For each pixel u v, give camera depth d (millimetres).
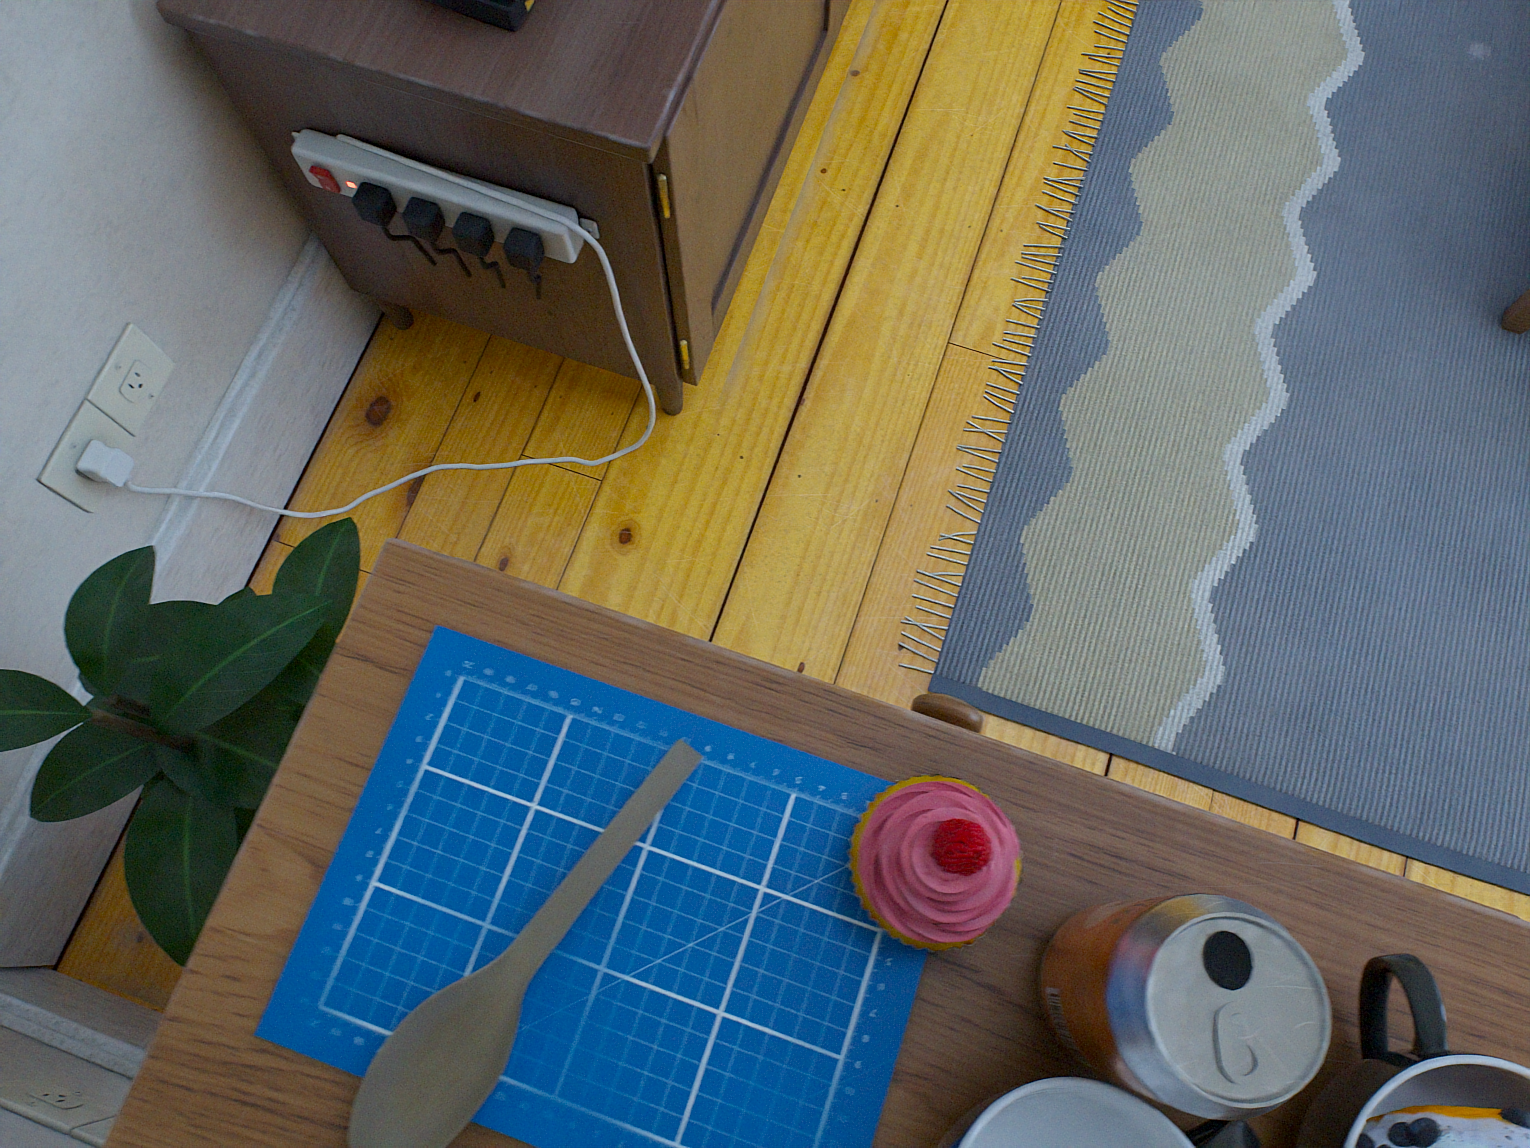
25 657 1065
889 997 449
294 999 450
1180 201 1512
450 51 912
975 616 1343
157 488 1134
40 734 652
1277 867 466
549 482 1402
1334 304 1464
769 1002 449
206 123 1071
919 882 405
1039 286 1477
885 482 1399
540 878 464
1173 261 1484
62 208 938
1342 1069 443
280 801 476
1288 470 1395
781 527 1382
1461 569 1356
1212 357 1442
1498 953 455
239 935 460
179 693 728
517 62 908
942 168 1536
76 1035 1049
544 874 464
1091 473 1395
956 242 1501
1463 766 1285
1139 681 1316
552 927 447
